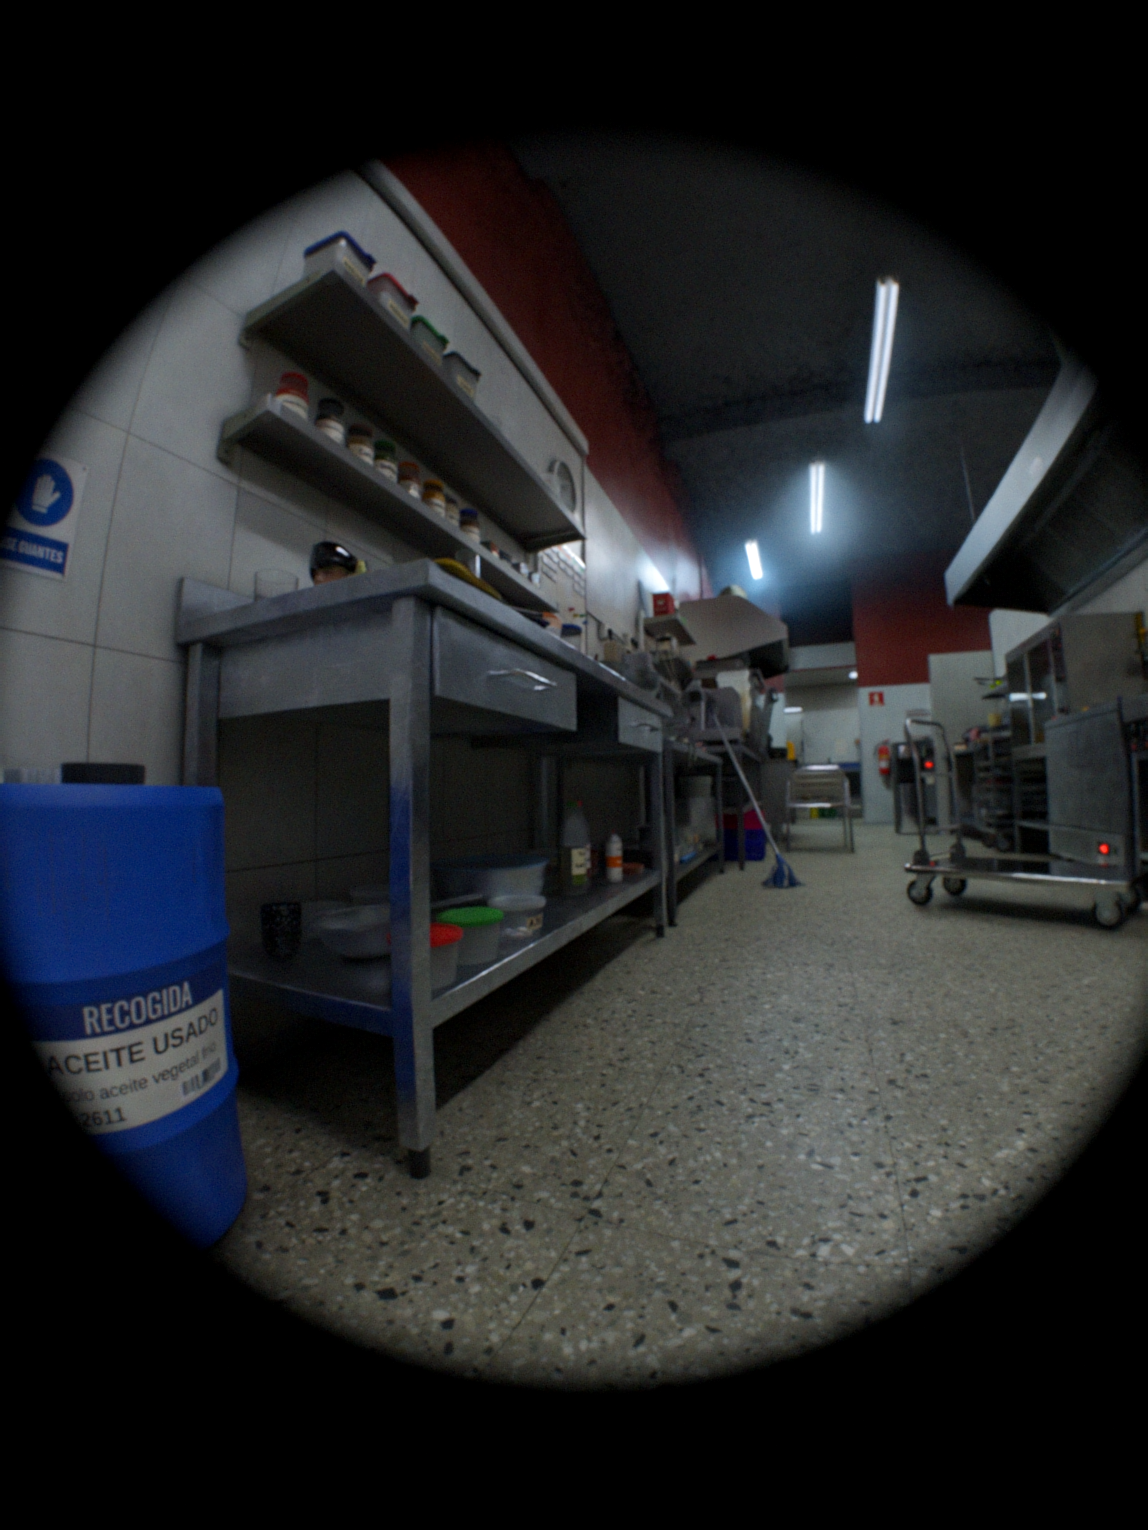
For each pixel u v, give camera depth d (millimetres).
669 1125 859
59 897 444
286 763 1190
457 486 1843
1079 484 2691
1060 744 2815
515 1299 514
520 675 959
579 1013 1347
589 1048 1153
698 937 2036
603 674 1386
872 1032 1161
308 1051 1109
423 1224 629
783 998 1402
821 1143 781
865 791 7863
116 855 490
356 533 1407
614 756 2682
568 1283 539
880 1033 1152
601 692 1551
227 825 1047
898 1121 816
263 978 853
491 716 1107
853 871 3505
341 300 1059
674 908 2205
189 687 949
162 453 911
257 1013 1075
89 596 804
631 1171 743
